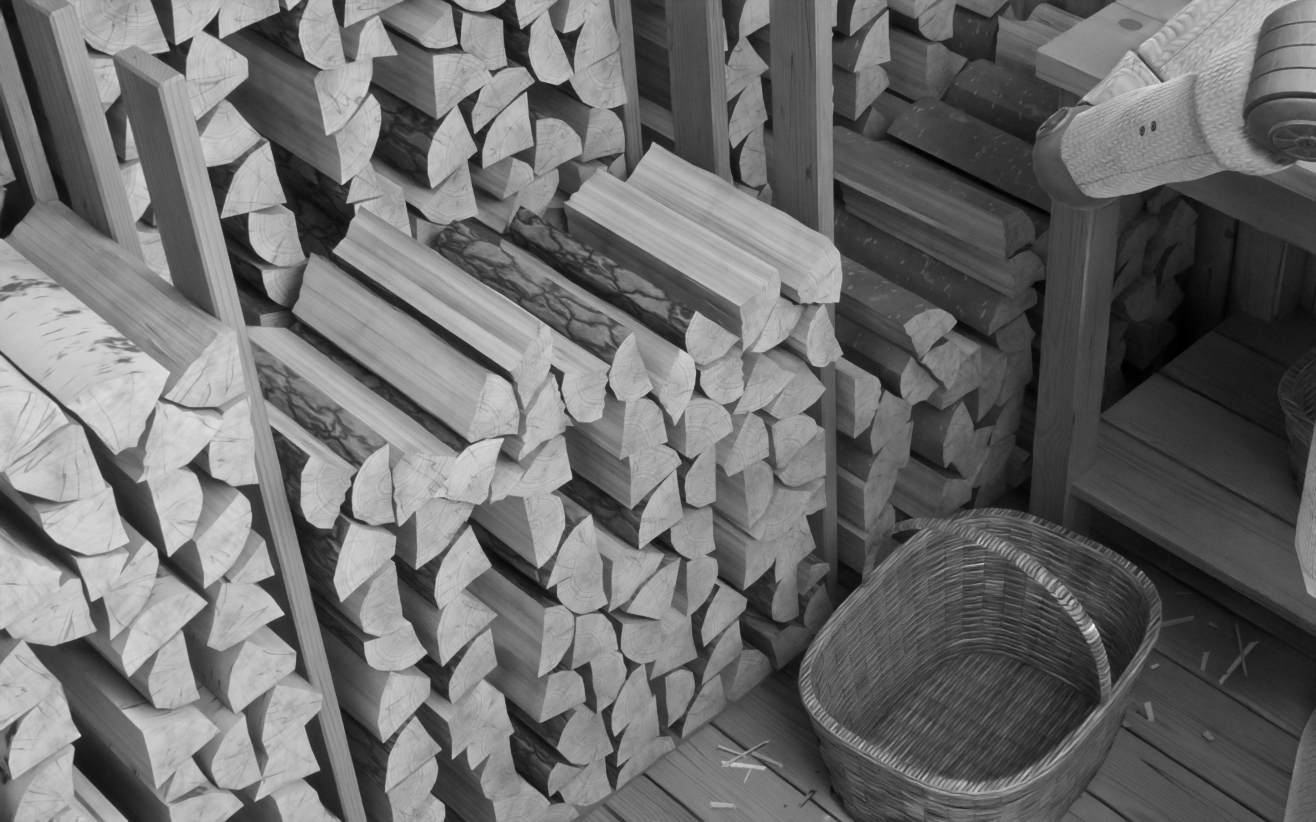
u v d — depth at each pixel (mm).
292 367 2141
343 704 2244
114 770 2096
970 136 2808
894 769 2377
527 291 2263
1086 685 2715
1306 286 2935
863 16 2765
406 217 2351
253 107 2343
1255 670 2743
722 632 2573
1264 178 2181
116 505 1919
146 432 1790
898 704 2728
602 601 2369
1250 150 1608
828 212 2383
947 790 2350
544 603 2308
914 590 2692
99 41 1974
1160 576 2882
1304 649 2765
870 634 2640
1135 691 2728
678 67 2438
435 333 2171
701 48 2386
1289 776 2608
